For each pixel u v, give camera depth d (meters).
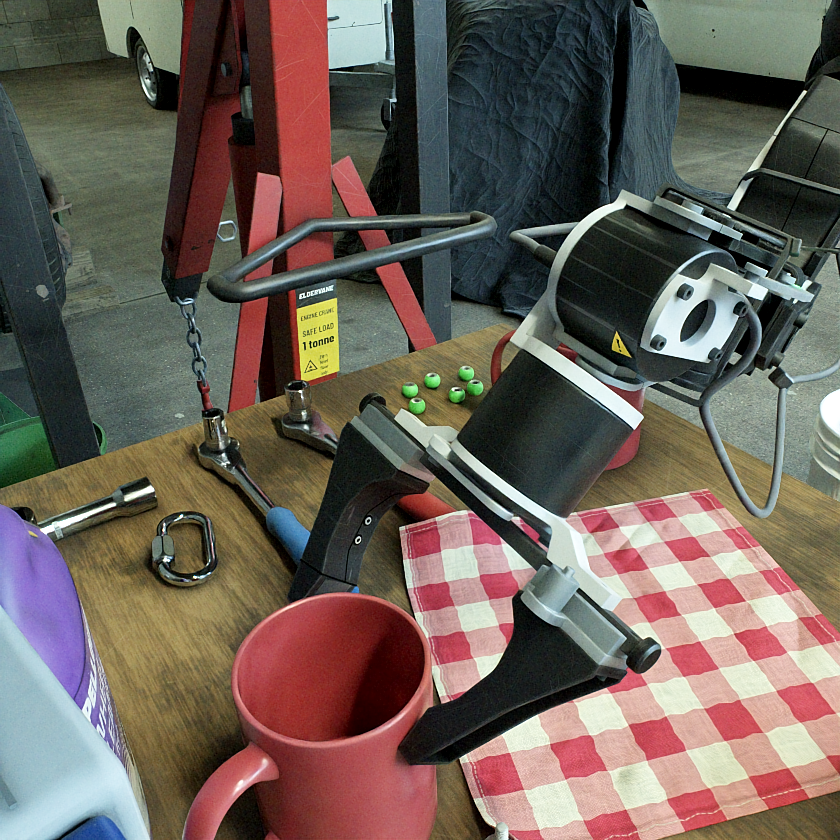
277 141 0.953
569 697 0.306
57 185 4.779
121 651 0.472
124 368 2.754
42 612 0.279
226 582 0.519
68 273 3.347
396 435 0.369
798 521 0.551
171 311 3.149
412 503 0.555
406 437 0.369
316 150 0.984
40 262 1.047
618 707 0.426
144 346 2.894
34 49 9.027
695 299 0.303
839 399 1.782
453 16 3.005
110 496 0.570
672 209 0.308
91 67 8.906
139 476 0.623
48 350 1.098
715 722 0.416
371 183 3.472
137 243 3.844
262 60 0.918
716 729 0.412
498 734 0.318
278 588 0.513
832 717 0.416
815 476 1.735
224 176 1.290
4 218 1.002
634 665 0.281
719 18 5.852
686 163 4.722
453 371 0.749
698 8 5.974
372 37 5.890
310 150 0.980
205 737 0.420
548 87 2.906
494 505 0.312
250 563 0.534
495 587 0.505
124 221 4.141
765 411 2.384
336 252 3.494
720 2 5.805
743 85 6.729
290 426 0.650
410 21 1.200
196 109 1.144
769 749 0.401
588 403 0.307
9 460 1.779
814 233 0.514
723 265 0.310
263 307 1.016
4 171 0.981
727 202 4.027
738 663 0.448
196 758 0.410
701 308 0.317
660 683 0.438
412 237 1.385
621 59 2.923
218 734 0.421
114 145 5.616
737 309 0.322
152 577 0.525
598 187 2.942
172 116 6.409
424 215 1.021
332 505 0.374
